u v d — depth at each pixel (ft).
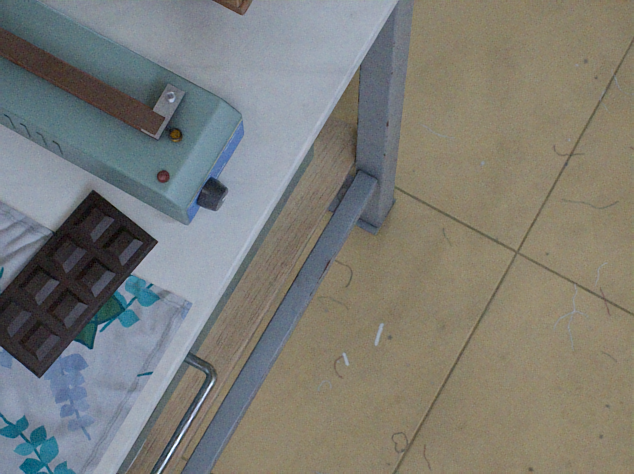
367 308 7.178
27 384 4.422
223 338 6.475
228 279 4.511
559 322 7.157
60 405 4.407
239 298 6.515
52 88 4.427
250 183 4.564
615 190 7.307
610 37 7.491
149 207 4.548
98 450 4.376
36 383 4.422
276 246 6.568
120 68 4.441
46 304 4.462
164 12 4.694
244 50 4.663
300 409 7.068
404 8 5.306
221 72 4.647
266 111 4.617
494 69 7.454
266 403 7.076
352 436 7.038
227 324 6.489
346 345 7.138
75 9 4.698
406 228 7.268
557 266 7.221
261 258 6.556
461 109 7.406
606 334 7.143
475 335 7.145
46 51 4.455
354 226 7.272
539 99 7.416
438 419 7.054
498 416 7.055
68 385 4.421
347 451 7.022
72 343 4.449
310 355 7.128
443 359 7.120
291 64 4.651
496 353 7.125
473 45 7.483
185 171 4.377
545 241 7.250
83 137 4.392
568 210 7.285
